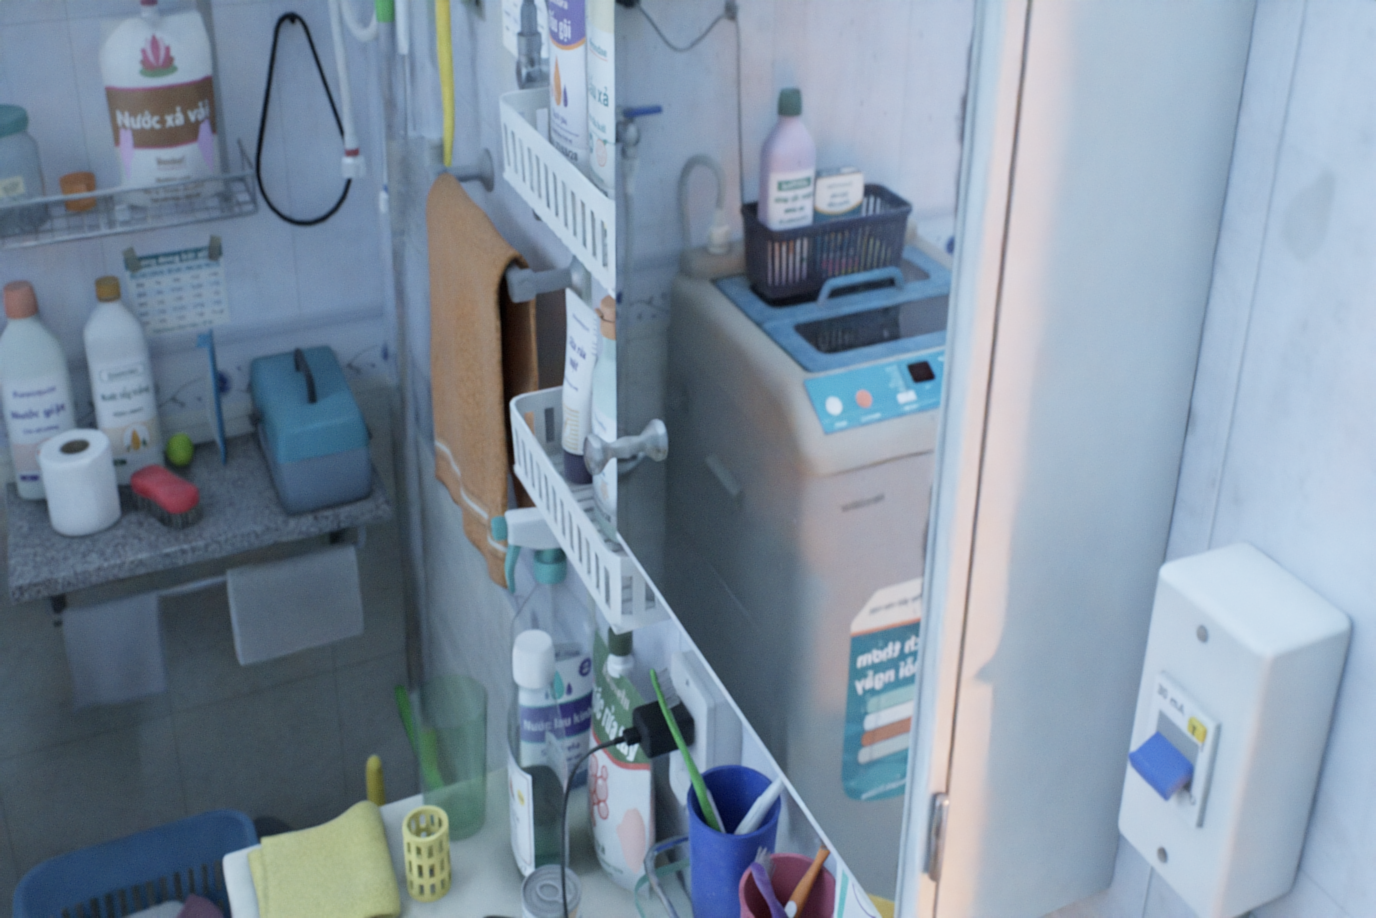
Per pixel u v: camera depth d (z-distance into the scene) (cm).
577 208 105.4
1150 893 74.2
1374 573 57.9
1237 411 63.5
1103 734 72.0
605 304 116.8
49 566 206.9
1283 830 62.1
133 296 225.0
